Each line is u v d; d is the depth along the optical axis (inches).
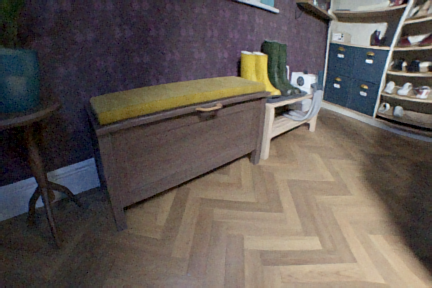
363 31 87.87
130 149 29.71
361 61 83.29
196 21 46.25
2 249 25.88
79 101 35.01
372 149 61.44
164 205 38.33
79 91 34.46
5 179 29.42
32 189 32.12
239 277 25.72
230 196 41.35
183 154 36.66
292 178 46.94
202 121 37.26
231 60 57.19
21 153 29.98
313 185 44.32
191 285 24.54
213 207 38.43
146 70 42.44
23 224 29.79
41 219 31.14
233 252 29.55
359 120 90.77
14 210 30.98
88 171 39.41
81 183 38.93
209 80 45.12
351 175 47.43
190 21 45.26
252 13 56.82
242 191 42.80
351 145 63.84
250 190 43.11
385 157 56.30
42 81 29.35
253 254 29.13
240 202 39.78
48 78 29.88
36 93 22.39
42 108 21.91
